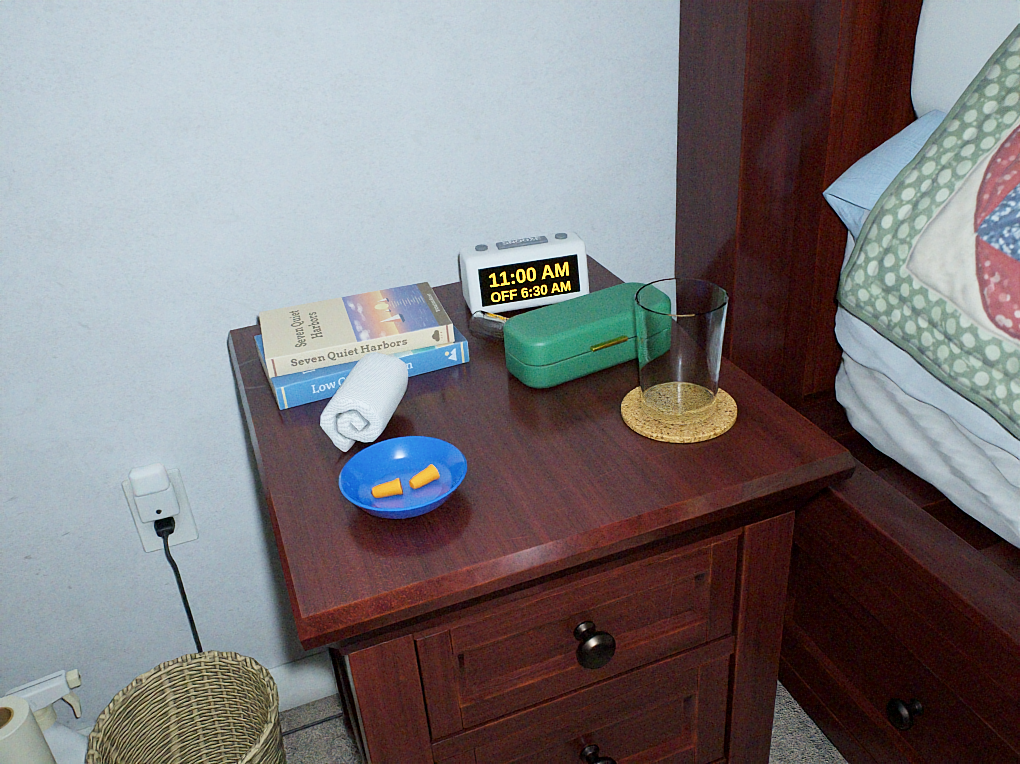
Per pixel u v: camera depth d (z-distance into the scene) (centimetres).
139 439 110.7
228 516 119.9
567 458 74.0
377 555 65.0
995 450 92.4
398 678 68.9
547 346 81.7
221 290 106.3
